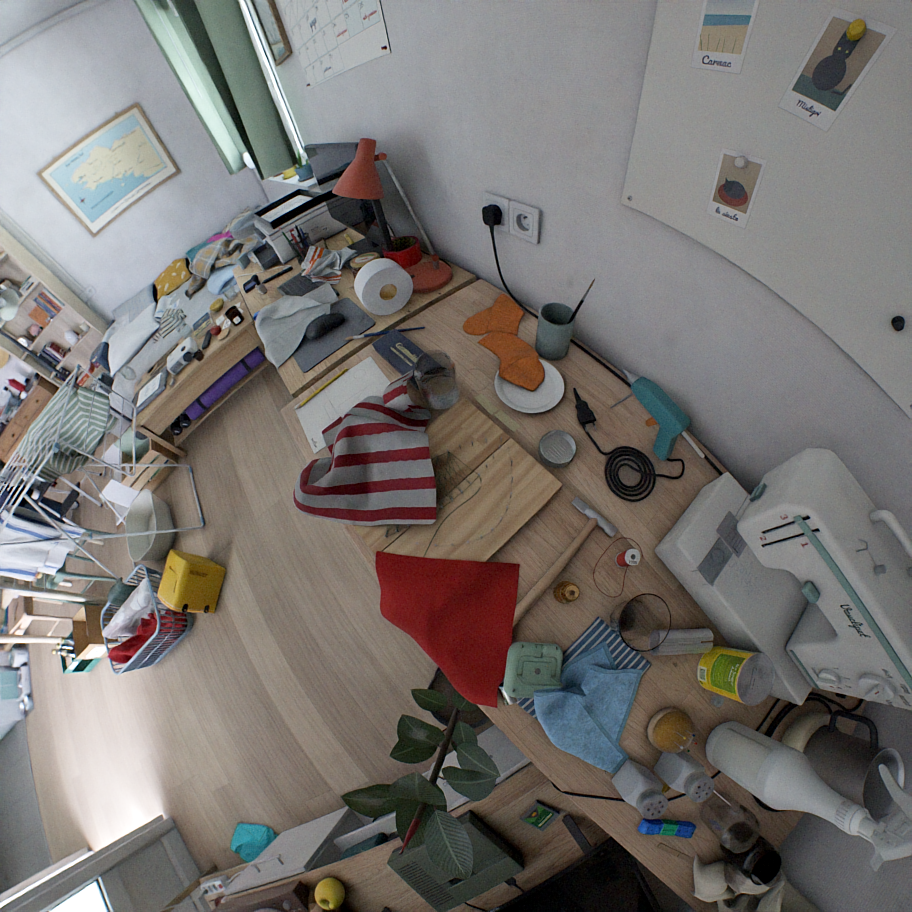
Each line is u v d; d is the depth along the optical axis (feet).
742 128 0.462
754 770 0.559
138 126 3.054
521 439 1.785
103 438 3.215
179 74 2.241
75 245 3.786
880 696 0.356
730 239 0.795
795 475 0.696
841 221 0.402
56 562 2.446
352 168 1.461
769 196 0.554
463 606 1.415
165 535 4.195
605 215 1.234
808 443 0.961
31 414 4.399
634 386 1.521
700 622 1.206
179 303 5.662
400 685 3.233
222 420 5.456
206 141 4.490
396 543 1.558
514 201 1.597
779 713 0.840
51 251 3.358
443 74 1.082
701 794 0.619
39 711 2.645
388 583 1.485
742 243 0.762
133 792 2.185
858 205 0.332
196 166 4.834
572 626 1.329
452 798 1.605
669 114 0.606
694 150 0.649
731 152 0.551
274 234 2.817
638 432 1.711
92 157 2.787
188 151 4.377
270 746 2.858
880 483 0.650
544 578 1.406
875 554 0.451
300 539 4.201
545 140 1.113
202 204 5.769
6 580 1.969
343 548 4.082
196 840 1.935
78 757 2.309
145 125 3.149
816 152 0.339
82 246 3.952
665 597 1.304
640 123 0.714
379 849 1.296
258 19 1.183
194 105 2.889
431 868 1.104
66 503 4.383
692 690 1.058
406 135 1.735
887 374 0.490
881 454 0.616
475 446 1.735
